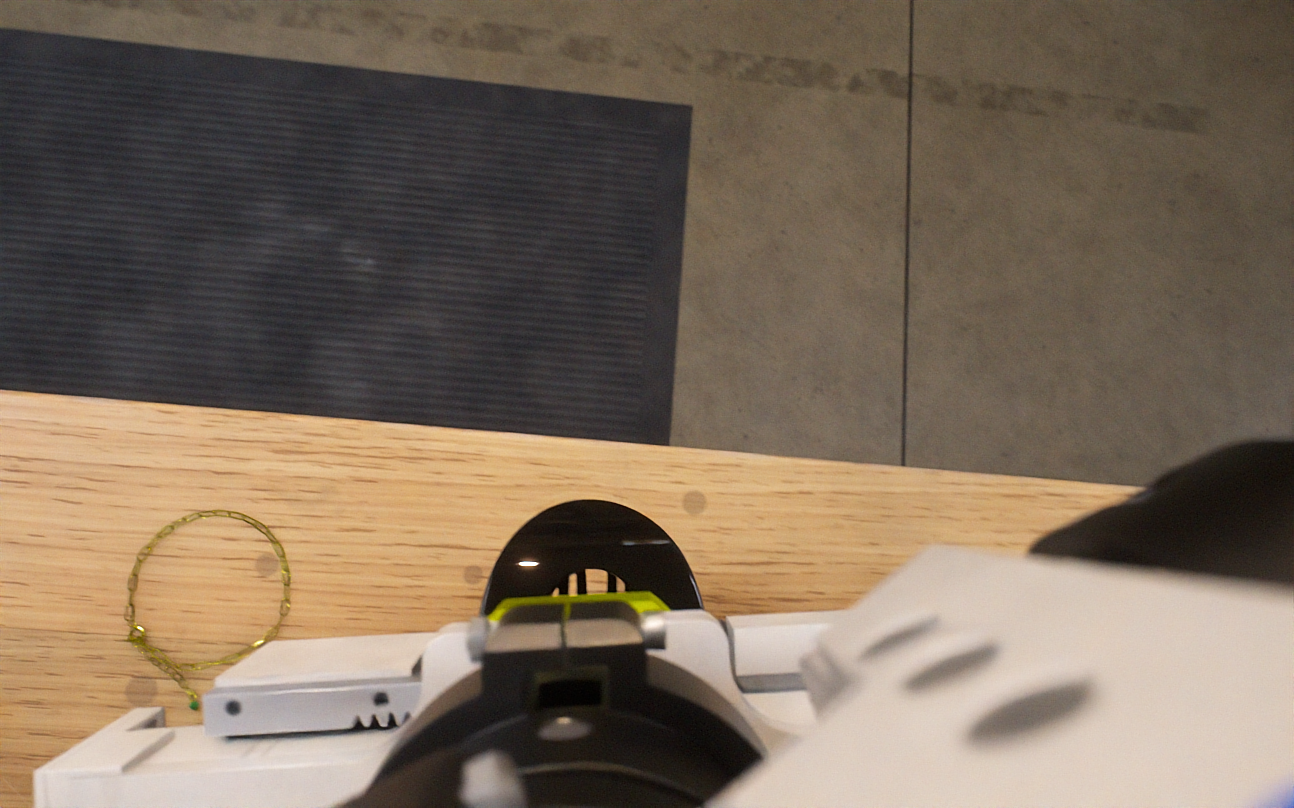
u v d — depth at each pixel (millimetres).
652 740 106
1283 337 1358
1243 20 1456
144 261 1219
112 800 147
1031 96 1395
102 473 316
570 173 1296
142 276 1216
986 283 1331
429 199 1272
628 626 116
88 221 1223
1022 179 1368
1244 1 1463
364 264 1245
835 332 1296
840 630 66
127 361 1194
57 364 1185
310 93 1283
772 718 160
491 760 66
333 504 321
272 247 1239
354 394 1211
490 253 1265
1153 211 1378
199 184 1246
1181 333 1344
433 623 317
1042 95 1397
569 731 106
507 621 119
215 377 1200
